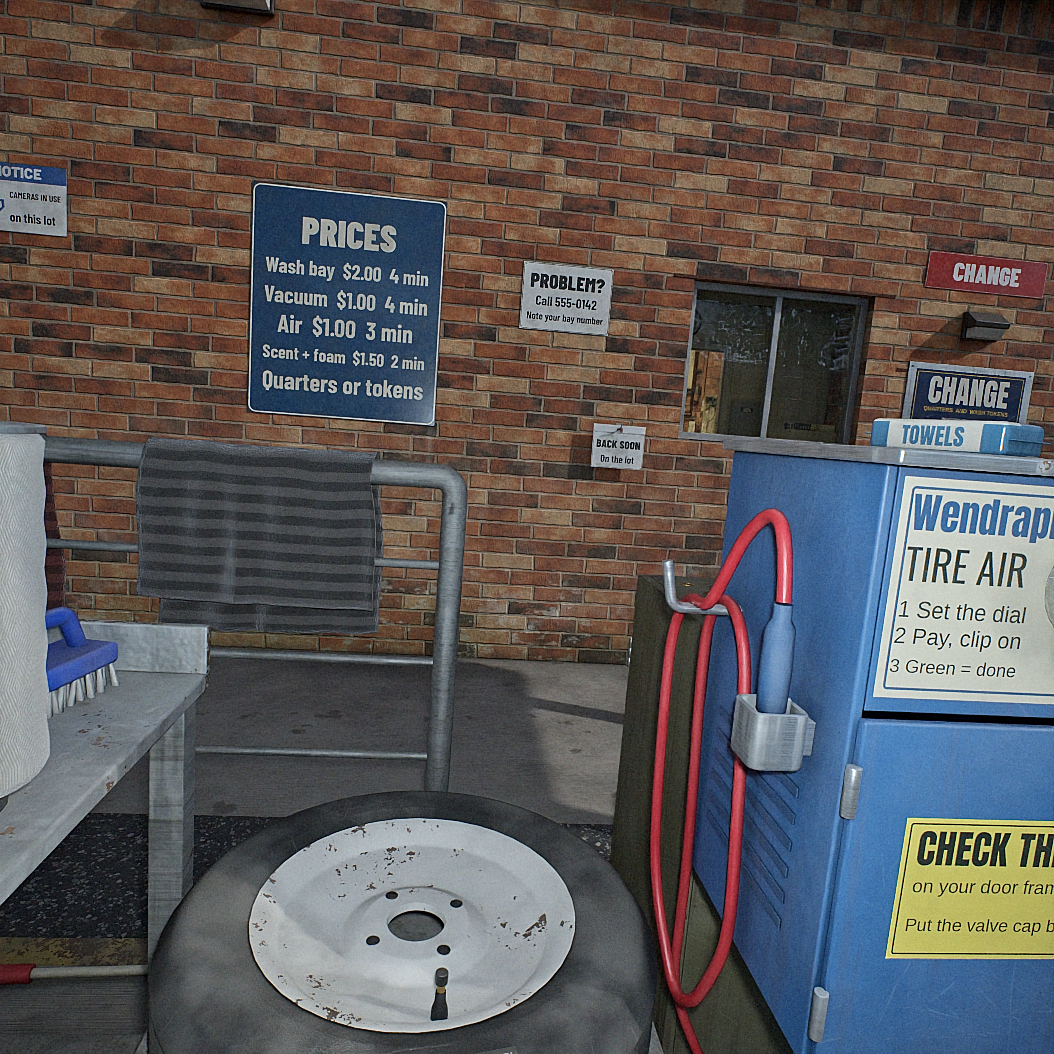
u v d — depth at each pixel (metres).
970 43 3.368
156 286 3.204
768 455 0.734
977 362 3.591
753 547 0.756
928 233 3.477
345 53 3.138
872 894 0.569
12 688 0.528
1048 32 3.392
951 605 0.552
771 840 0.676
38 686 0.555
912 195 3.444
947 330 3.554
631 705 1.419
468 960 0.708
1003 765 0.563
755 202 3.384
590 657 3.630
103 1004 1.356
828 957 0.576
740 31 3.270
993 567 0.551
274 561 1.165
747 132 3.335
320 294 3.267
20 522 0.521
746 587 0.767
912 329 3.537
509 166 3.264
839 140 3.377
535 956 0.709
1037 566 0.554
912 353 3.555
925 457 0.502
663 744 0.854
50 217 3.124
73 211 3.131
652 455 3.512
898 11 3.318
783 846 0.652
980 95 3.406
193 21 3.068
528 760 2.510
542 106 3.240
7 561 0.512
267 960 0.651
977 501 0.542
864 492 0.559
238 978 0.619
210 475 1.139
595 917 0.733
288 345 3.286
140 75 3.080
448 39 3.167
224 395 3.295
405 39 3.151
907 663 0.556
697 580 1.399
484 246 3.304
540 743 2.655
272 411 3.321
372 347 3.320
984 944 0.584
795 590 0.659
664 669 0.843
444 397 3.384
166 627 0.873
